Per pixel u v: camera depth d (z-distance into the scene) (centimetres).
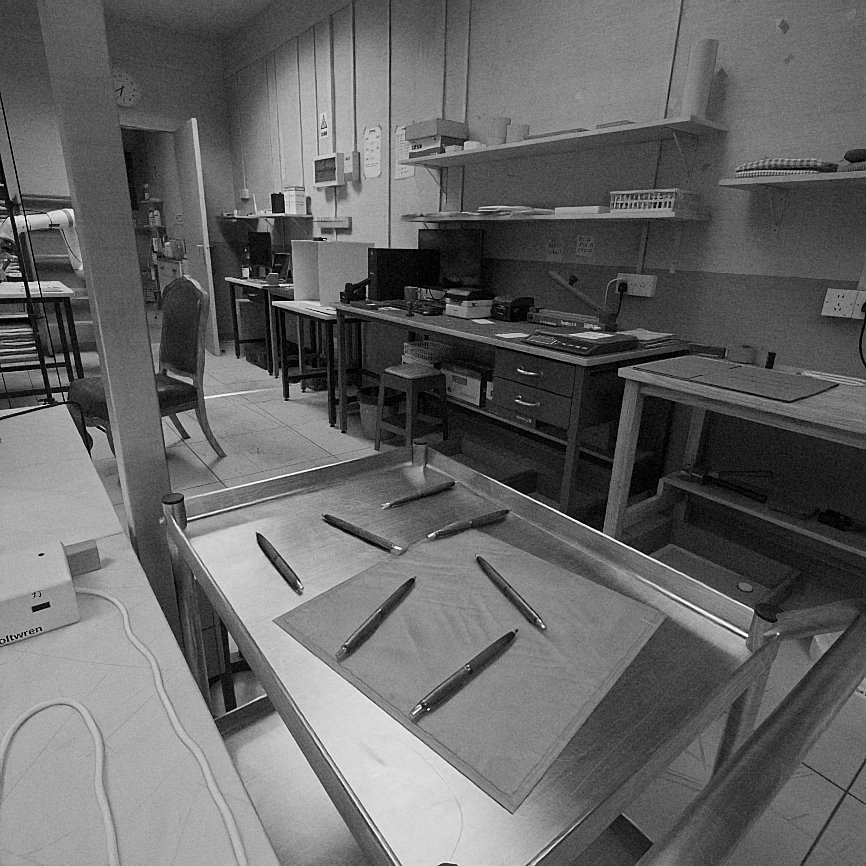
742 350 193.3
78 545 61.5
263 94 485.0
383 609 49.5
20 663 48.5
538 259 275.2
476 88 287.4
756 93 187.8
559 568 58.3
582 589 54.9
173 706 44.7
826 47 170.7
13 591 50.1
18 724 42.1
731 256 203.5
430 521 67.3
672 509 241.0
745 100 190.8
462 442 302.3
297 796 68.8
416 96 325.6
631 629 49.4
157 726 42.8
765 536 211.9
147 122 517.9
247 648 43.3
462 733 38.3
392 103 344.6
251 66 493.9
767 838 111.6
